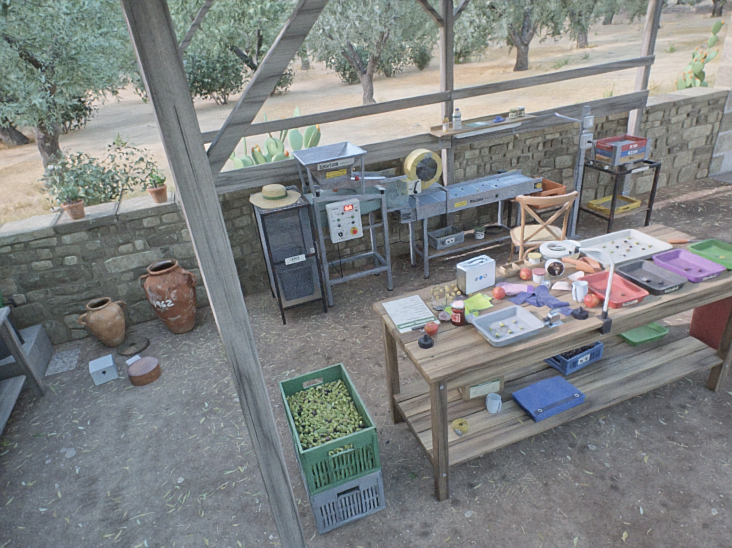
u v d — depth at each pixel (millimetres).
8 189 9215
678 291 2405
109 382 3639
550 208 4571
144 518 2570
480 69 18482
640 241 2904
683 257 2665
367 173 4161
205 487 2700
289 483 1686
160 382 3574
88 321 3875
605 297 2337
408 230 4909
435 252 4462
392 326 2397
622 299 2387
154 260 4149
